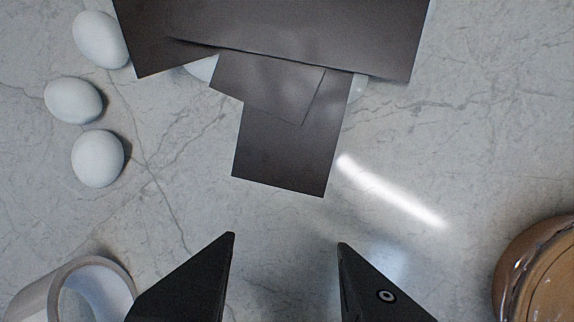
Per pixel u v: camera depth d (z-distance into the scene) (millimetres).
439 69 270
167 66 250
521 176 260
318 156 246
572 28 252
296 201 292
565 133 254
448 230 270
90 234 329
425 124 273
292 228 293
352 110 283
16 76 343
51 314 235
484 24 264
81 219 331
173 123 312
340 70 232
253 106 238
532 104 258
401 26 212
